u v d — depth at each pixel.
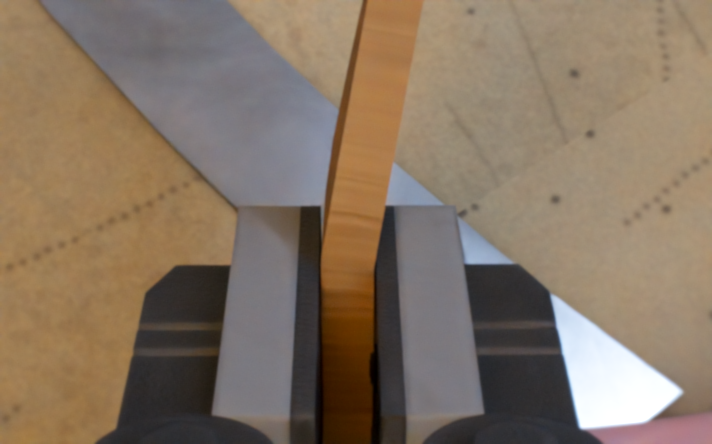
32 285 0.508
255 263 0.139
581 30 0.544
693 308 0.511
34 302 0.506
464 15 0.545
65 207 0.518
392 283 0.136
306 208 0.149
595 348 0.503
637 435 0.467
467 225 0.516
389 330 0.129
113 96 0.532
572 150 0.529
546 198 0.523
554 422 0.116
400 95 0.136
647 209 0.522
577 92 0.536
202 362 0.134
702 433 0.463
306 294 0.135
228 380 0.123
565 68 0.539
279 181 0.520
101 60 0.534
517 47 0.542
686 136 0.532
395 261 0.140
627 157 0.528
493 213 0.520
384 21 0.136
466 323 0.130
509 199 0.522
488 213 0.520
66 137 0.526
